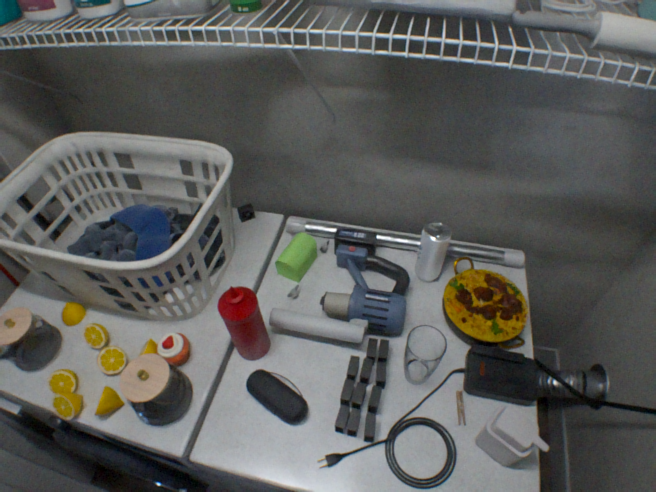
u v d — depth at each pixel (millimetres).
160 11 632
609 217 1154
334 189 1348
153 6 626
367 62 993
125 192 1161
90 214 1184
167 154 1028
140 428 785
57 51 1167
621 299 1287
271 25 975
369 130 1144
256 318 785
